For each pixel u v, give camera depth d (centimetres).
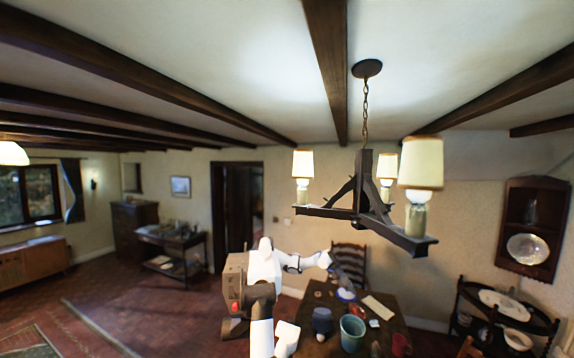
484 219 156.0
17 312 156.7
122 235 291.8
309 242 221.6
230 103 83.8
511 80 48.6
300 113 98.4
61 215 269.6
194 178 278.2
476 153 132.5
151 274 268.7
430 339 167.7
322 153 206.5
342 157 198.9
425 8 29.8
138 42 39.6
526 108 70.8
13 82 48.9
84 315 176.7
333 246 196.3
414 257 32.2
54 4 25.2
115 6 28.8
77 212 271.9
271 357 54.5
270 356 54.6
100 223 311.5
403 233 35.0
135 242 280.4
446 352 152.1
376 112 92.6
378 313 124.1
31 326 145.6
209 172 267.4
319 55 37.5
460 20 31.3
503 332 138.2
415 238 32.4
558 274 112.9
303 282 229.3
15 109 74.6
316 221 216.0
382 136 158.4
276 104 84.9
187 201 287.4
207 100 75.2
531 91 44.8
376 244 193.4
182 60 48.3
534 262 135.0
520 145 116.7
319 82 61.9
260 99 78.7
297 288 233.2
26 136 140.3
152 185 312.9
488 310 125.0
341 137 136.9
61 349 132.4
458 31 34.3
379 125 119.6
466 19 30.8
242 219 338.2
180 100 63.1
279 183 229.5
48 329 148.5
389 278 191.2
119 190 342.3
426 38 37.6
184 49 43.5
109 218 326.1
